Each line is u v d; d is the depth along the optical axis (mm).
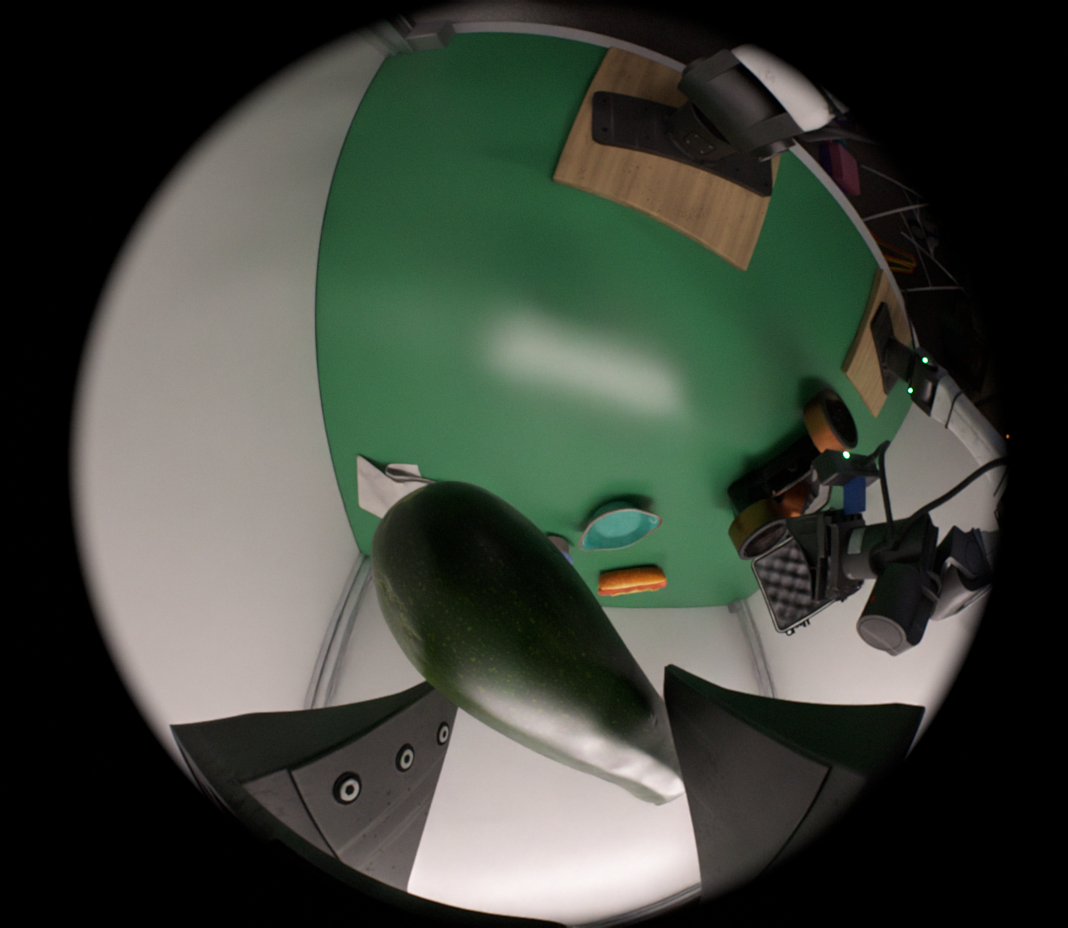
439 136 131
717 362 280
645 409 325
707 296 233
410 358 288
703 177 139
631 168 148
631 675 59
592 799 266
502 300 252
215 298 90
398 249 210
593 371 298
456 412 332
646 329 265
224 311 107
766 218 158
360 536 509
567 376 303
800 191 114
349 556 495
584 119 115
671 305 245
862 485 156
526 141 143
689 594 657
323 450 351
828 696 267
